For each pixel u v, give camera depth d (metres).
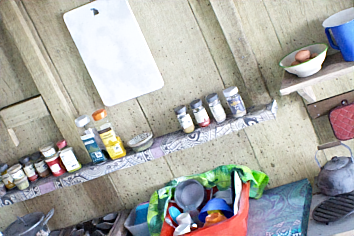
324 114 3.563
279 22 3.457
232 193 3.568
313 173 3.713
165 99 3.698
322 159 3.677
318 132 3.627
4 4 3.607
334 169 3.476
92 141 3.728
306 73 3.354
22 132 3.903
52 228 4.098
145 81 3.652
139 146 3.722
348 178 3.442
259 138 3.691
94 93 3.751
